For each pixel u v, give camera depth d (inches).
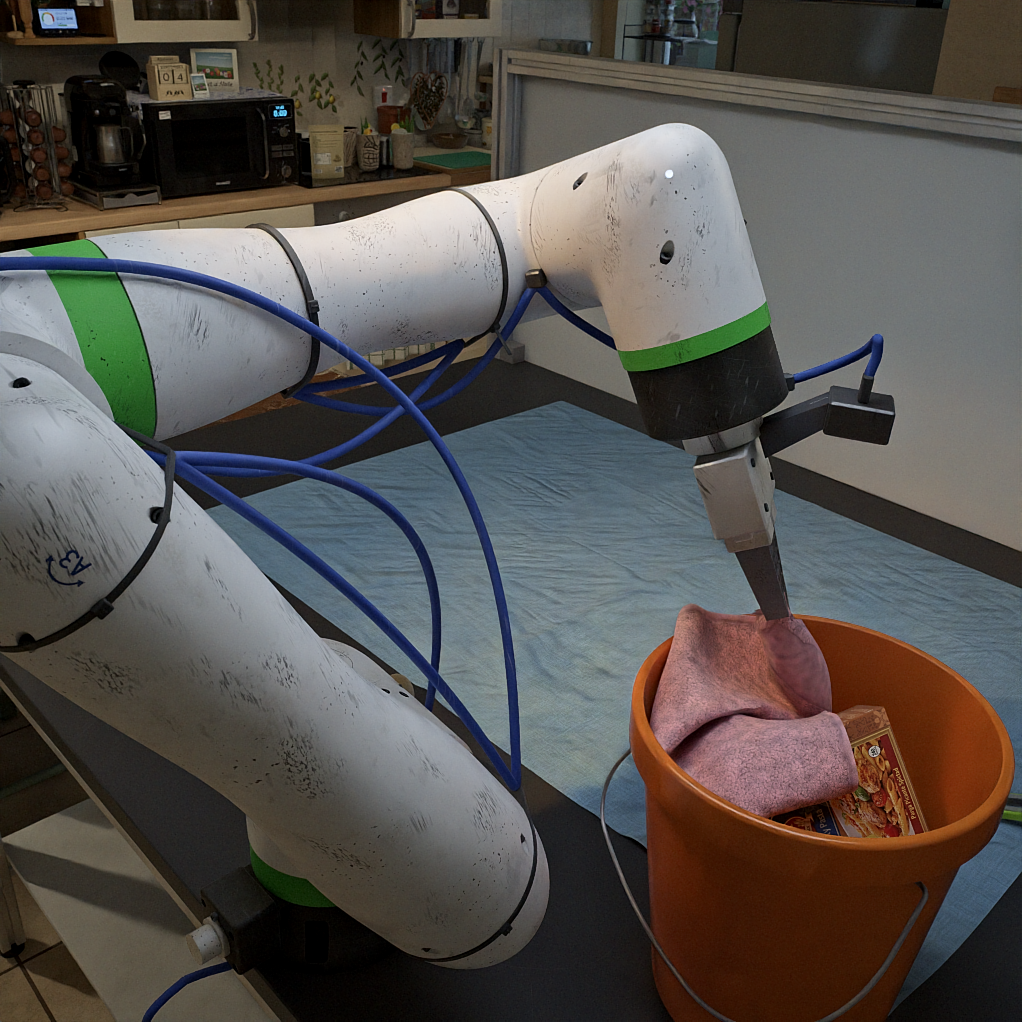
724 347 26.97
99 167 130.68
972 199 58.62
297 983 34.48
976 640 53.67
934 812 32.62
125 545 17.29
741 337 27.07
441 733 26.02
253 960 34.03
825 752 29.53
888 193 62.03
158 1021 62.20
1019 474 61.08
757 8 99.42
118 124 131.70
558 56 75.21
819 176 64.92
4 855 73.25
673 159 25.76
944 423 63.53
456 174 160.45
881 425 27.57
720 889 28.56
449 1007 33.88
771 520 30.00
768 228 68.55
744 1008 30.46
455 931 26.33
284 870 33.55
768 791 29.02
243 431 74.04
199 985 64.46
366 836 23.34
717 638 33.75
